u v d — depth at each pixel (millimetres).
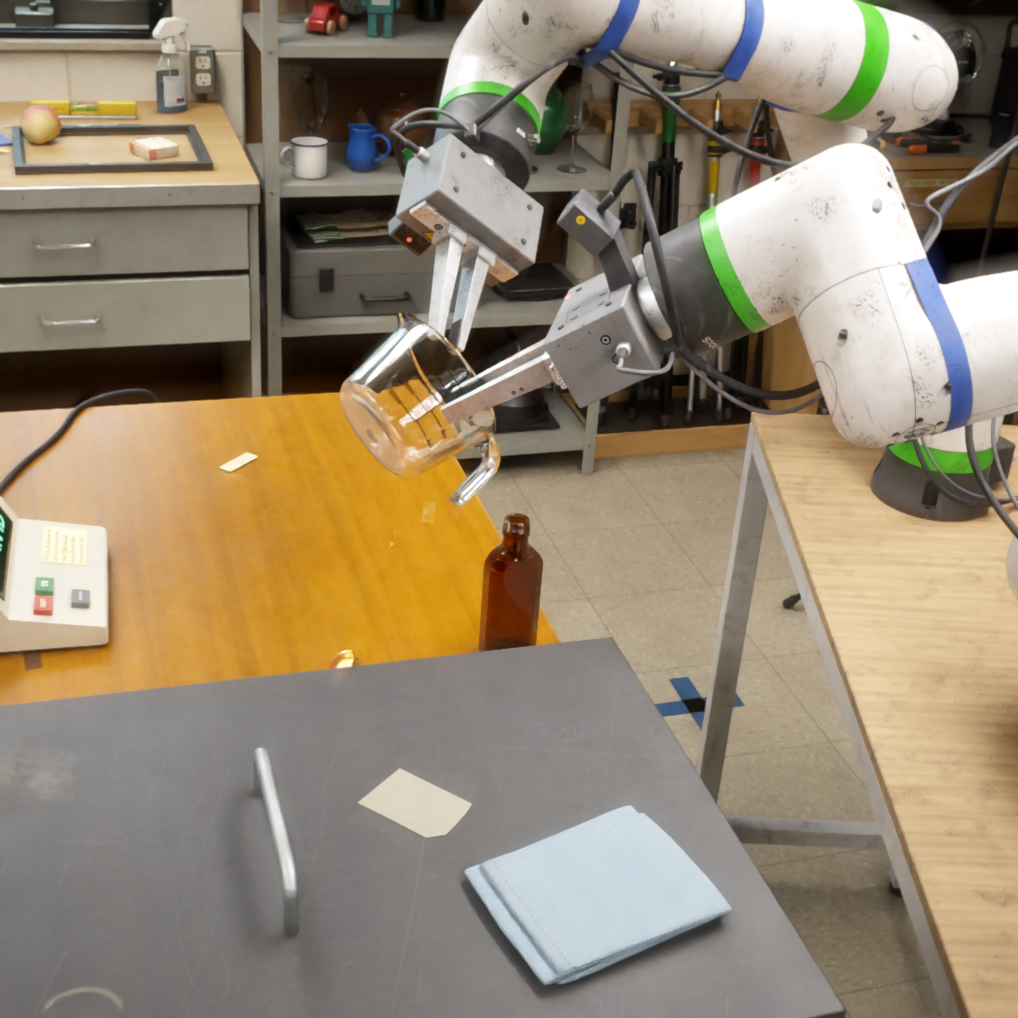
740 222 1108
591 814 903
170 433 1958
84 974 766
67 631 1492
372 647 1545
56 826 863
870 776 1465
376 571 1681
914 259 1067
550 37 1403
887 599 1709
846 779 2851
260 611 1592
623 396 4265
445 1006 762
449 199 1350
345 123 3672
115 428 1961
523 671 1033
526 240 1412
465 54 1461
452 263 1359
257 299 3139
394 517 1795
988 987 1184
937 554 1811
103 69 3459
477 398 1229
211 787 903
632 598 3388
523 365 1215
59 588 1544
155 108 3463
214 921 804
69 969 768
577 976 783
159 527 1737
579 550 3568
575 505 3770
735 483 3939
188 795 895
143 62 3477
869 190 1078
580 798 916
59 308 3008
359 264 3512
